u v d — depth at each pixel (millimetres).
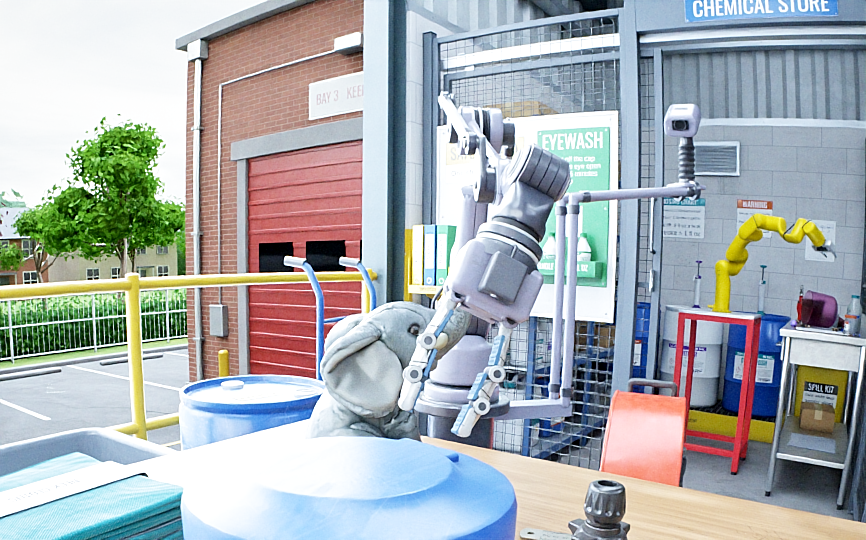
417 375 579
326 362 753
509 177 592
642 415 1867
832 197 4199
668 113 1088
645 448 1790
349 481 199
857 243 4140
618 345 2678
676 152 4935
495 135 892
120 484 614
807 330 2948
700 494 763
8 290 1768
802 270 4462
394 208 3150
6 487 590
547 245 2711
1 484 597
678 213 5030
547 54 2636
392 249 3199
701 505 726
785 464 3738
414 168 3089
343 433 782
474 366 1072
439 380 1096
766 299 4691
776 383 4308
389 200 3126
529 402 1207
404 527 177
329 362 752
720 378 5045
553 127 2666
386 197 2999
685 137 1135
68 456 698
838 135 4063
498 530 186
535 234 575
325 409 804
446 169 3042
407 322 780
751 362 3713
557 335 1209
